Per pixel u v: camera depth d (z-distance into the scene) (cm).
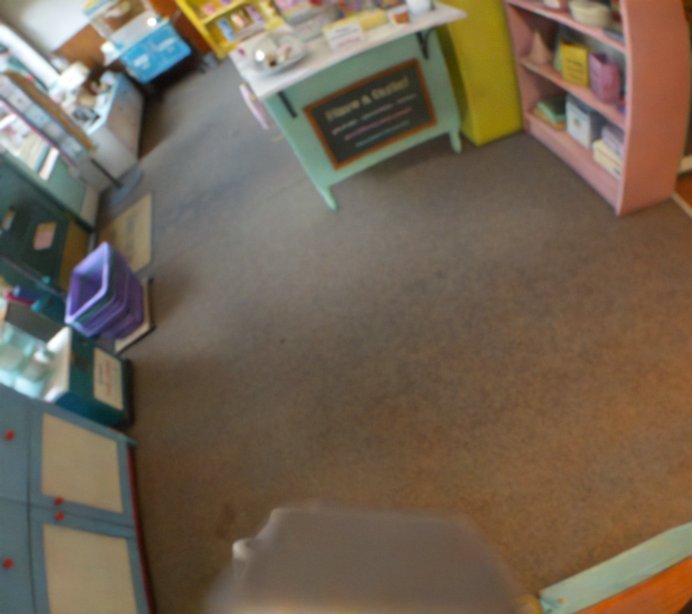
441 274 153.9
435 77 131.3
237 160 234.6
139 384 200.4
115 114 279.9
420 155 177.8
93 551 138.0
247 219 208.2
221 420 172.6
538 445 124.0
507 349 136.2
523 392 130.2
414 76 129.3
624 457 112.8
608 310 125.9
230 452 166.2
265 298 183.9
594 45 101.3
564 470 119.0
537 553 115.5
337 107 136.5
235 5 279.4
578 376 124.6
